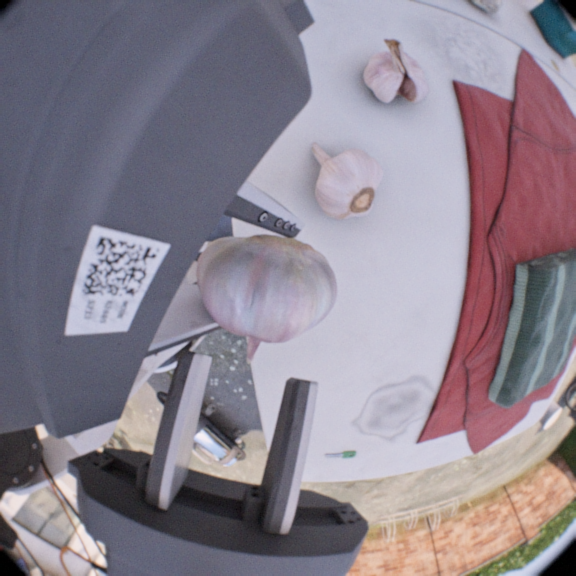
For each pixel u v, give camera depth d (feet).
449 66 0.399
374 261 0.638
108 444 4.627
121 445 6.089
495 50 0.298
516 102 0.351
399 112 0.497
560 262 0.396
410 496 5.068
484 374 0.670
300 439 0.206
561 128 0.293
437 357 0.702
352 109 0.517
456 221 0.565
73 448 0.466
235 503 0.207
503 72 0.332
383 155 0.547
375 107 0.505
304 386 0.237
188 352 0.233
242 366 3.761
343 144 0.554
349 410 0.813
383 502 5.246
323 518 0.205
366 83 0.446
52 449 0.409
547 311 0.425
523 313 0.502
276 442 0.231
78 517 0.237
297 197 0.614
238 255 0.235
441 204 0.559
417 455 0.890
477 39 0.306
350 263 0.649
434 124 0.488
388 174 0.561
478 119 0.431
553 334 0.440
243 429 4.324
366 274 0.652
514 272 0.542
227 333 3.597
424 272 0.625
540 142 0.370
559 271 0.387
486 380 0.675
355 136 0.542
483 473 4.612
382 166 0.557
